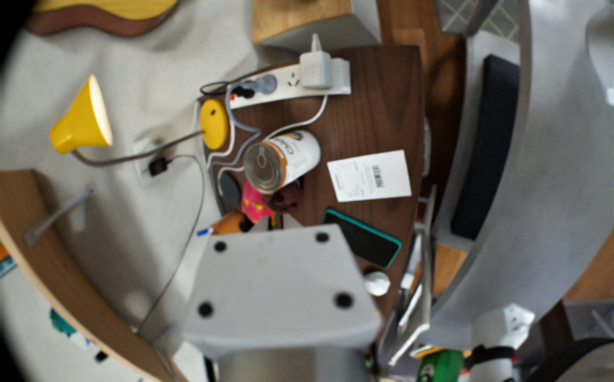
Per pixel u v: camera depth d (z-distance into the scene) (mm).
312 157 319
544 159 165
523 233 227
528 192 201
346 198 357
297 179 369
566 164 138
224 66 497
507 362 179
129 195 312
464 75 637
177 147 436
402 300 714
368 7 478
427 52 668
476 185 636
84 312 94
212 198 591
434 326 421
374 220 352
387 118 266
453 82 684
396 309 1511
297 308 55
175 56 322
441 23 543
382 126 275
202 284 58
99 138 112
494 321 285
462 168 724
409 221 322
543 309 227
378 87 250
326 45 704
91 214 201
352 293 61
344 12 369
